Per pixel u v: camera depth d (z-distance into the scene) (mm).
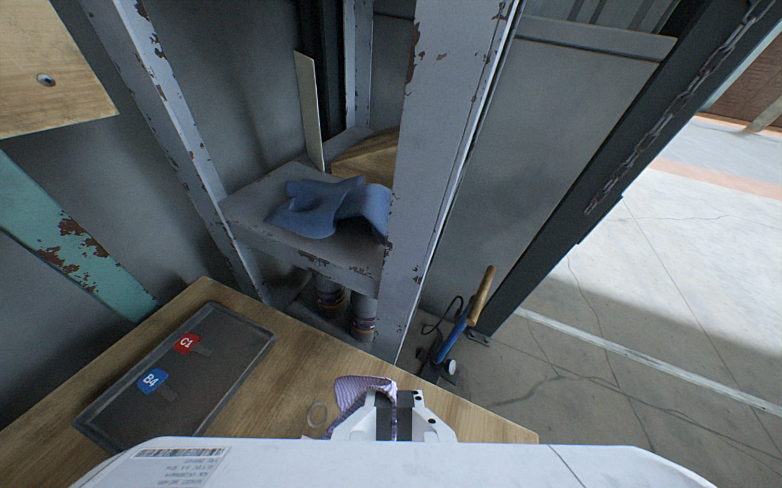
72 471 229
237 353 316
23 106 196
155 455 80
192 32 391
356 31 559
